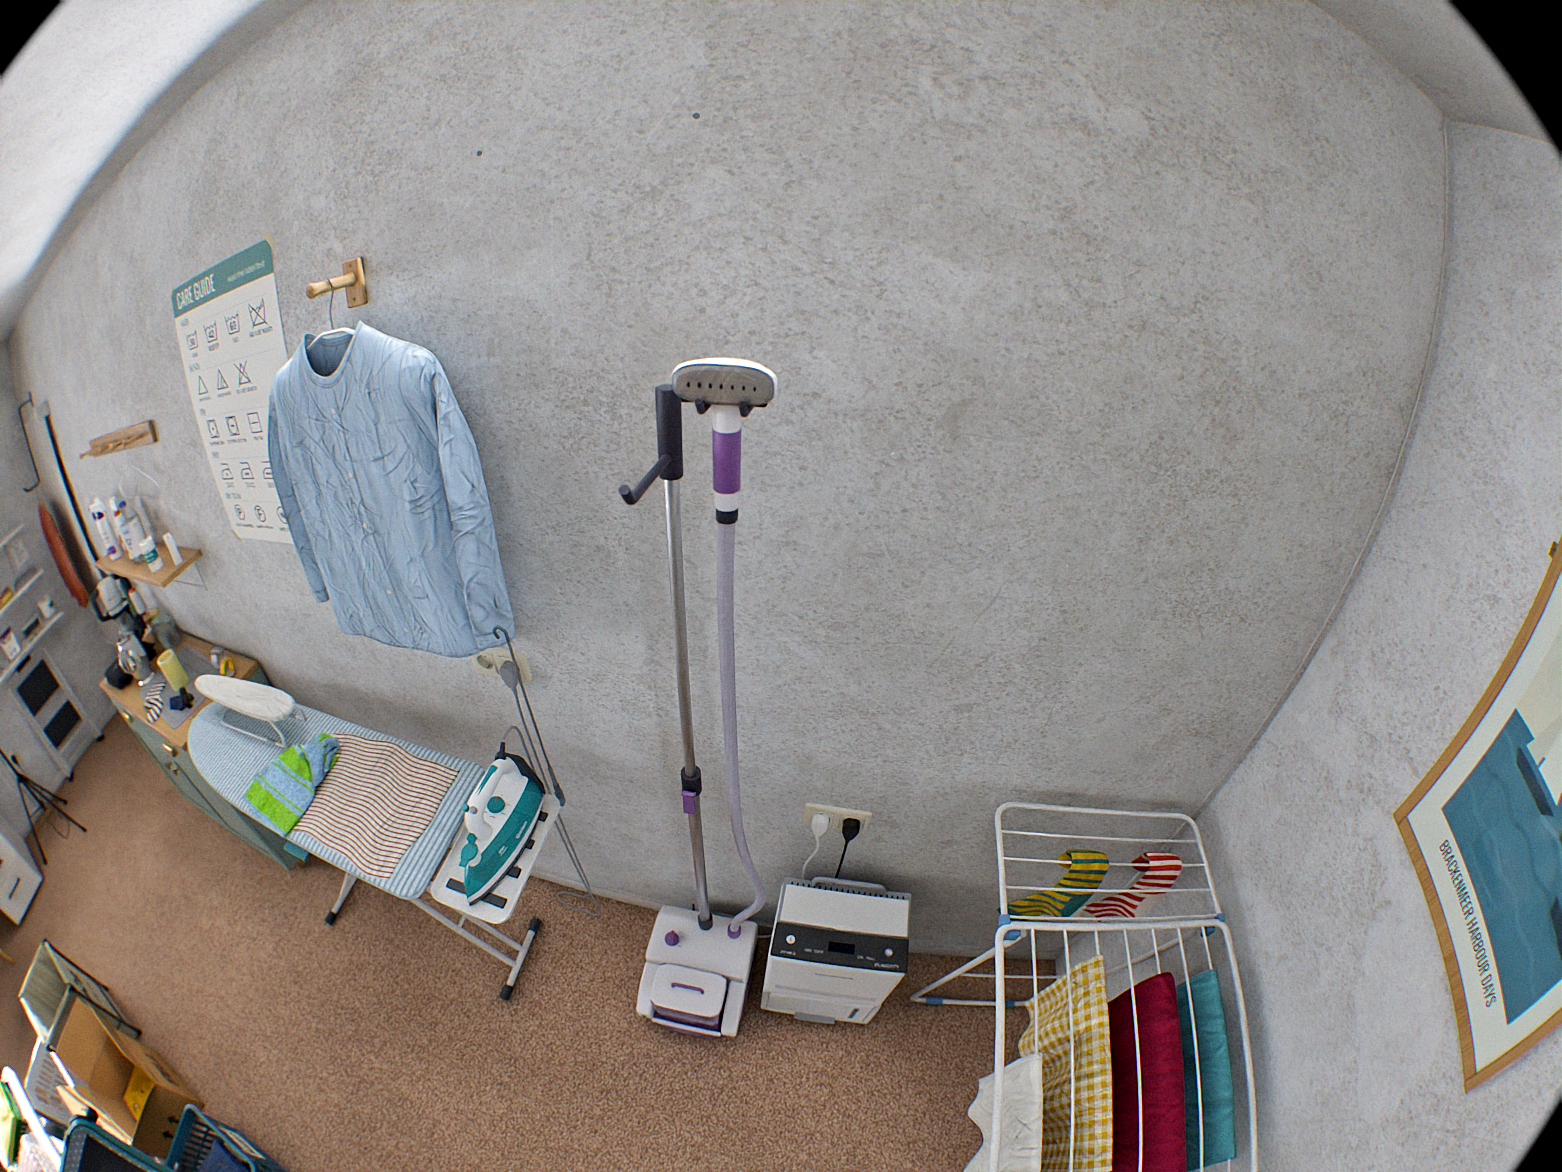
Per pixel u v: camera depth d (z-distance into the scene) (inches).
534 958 63.20
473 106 20.28
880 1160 44.57
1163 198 17.84
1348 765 24.45
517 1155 42.43
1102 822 44.84
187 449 38.72
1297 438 22.40
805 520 33.20
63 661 65.40
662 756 49.37
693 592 37.91
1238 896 33.24
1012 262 22.24
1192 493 26.57
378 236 25.44
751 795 50.39
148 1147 18.41
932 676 38.36
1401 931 15.02
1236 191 15.98
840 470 30.90
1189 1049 26.37
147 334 30.46
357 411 29.06
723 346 27.82
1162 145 16.11
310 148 21.09
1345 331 17.53
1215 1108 20.51
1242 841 34.90
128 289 27.04
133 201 20.69
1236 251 17.96
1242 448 24.05
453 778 44.70
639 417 31.08
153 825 64.27
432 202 24.06
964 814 46.95
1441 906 12.21
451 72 18.76
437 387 27.79
